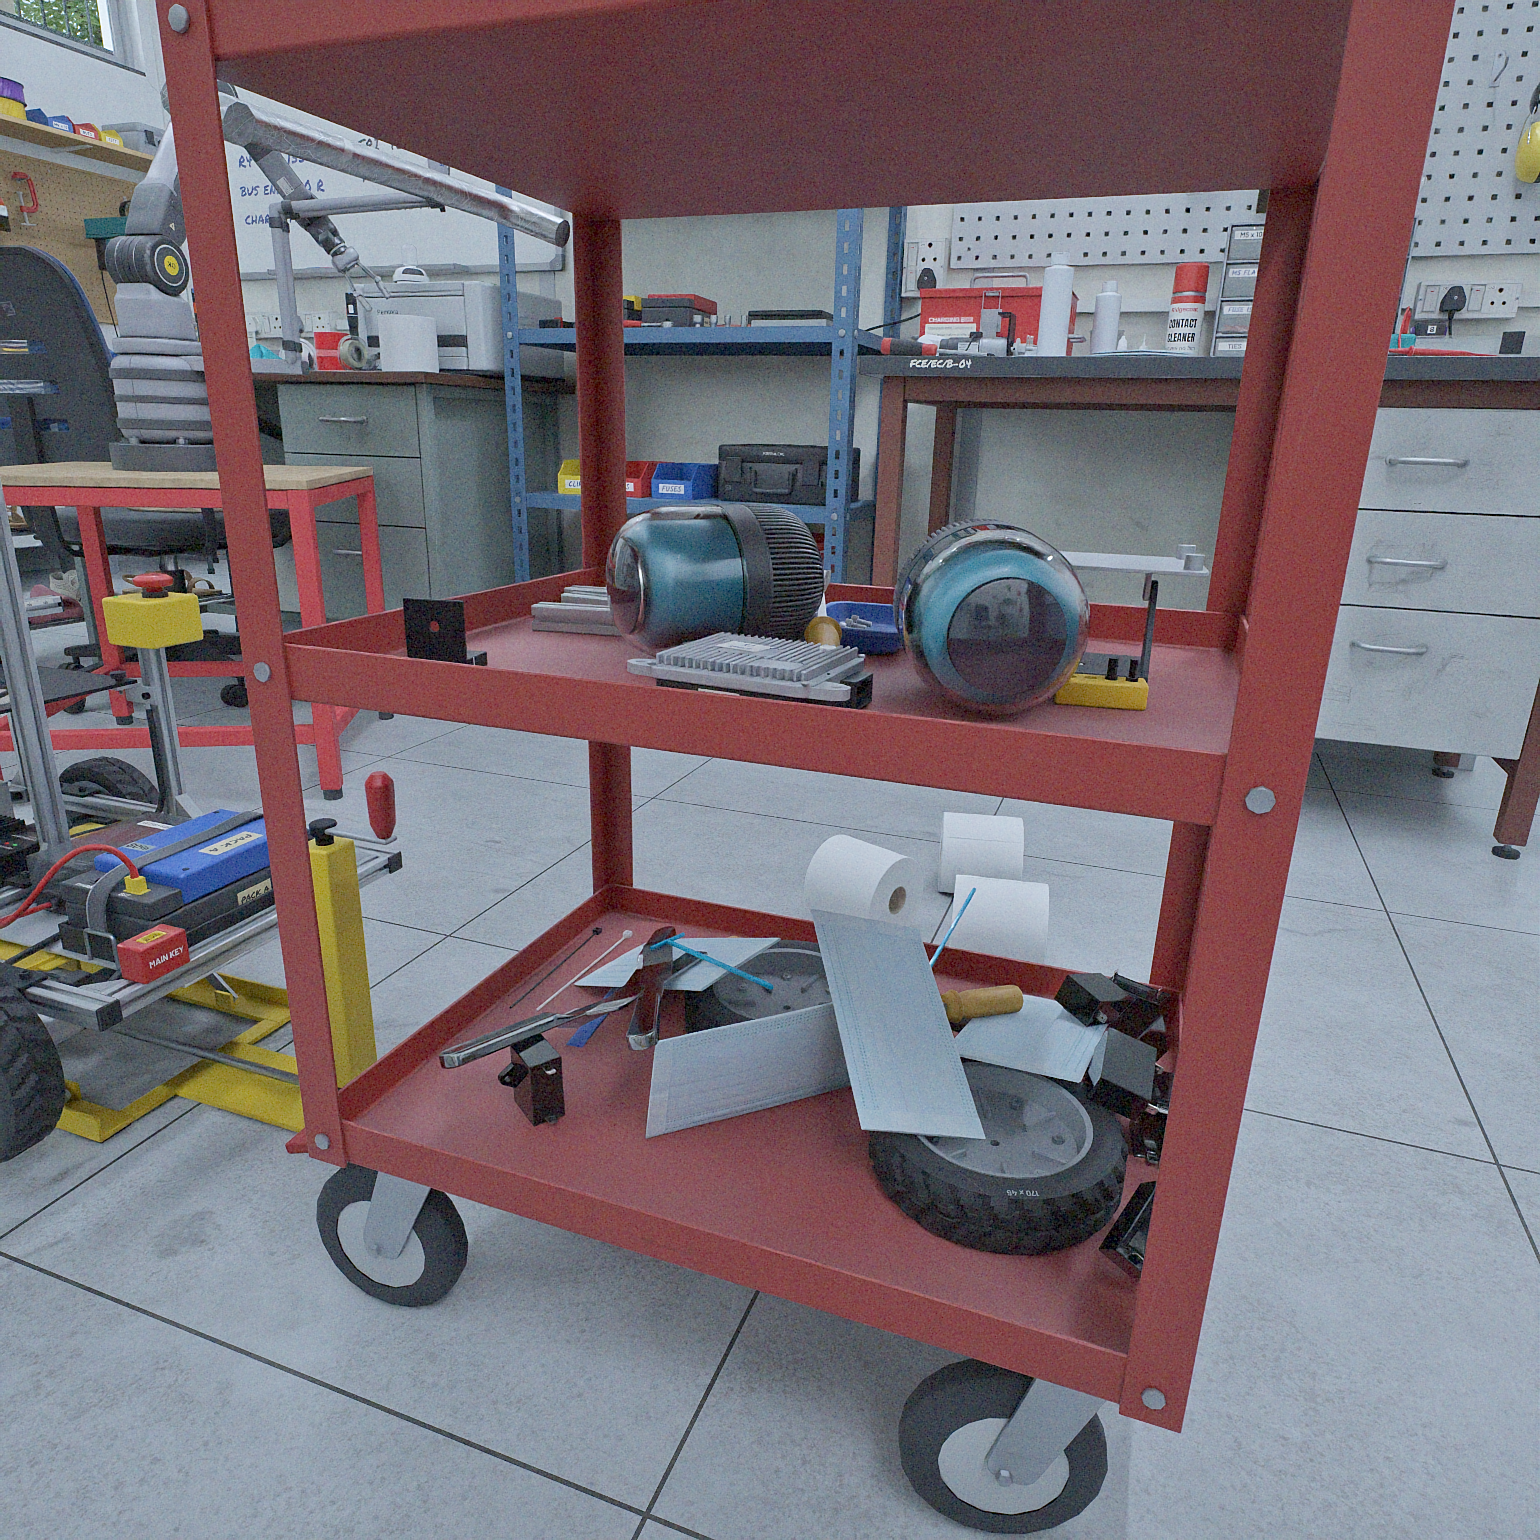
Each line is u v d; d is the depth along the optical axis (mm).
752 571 682
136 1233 867
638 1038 675
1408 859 1728
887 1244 647
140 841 1003
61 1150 963
